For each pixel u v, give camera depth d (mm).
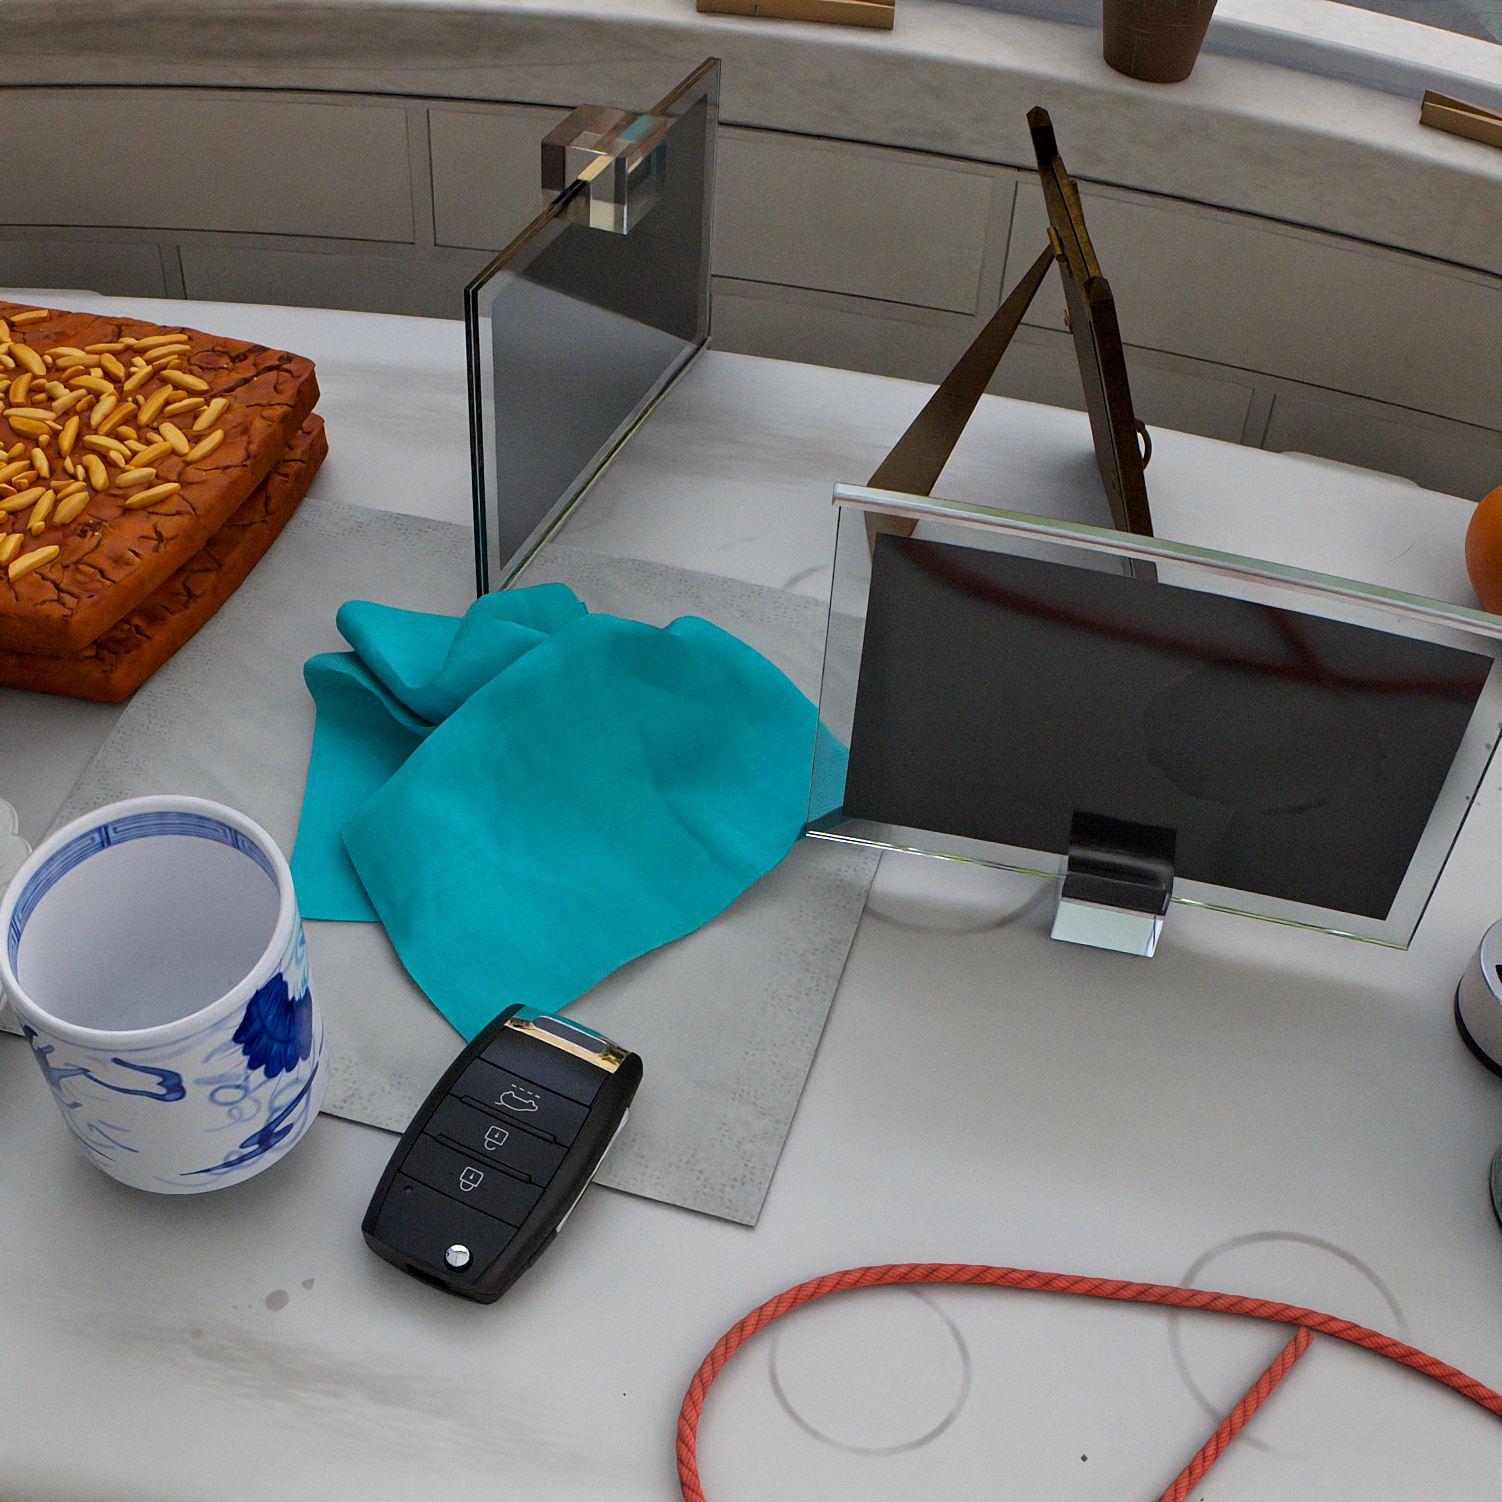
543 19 677
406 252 785
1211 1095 557
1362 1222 539
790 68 678
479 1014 562
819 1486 502
